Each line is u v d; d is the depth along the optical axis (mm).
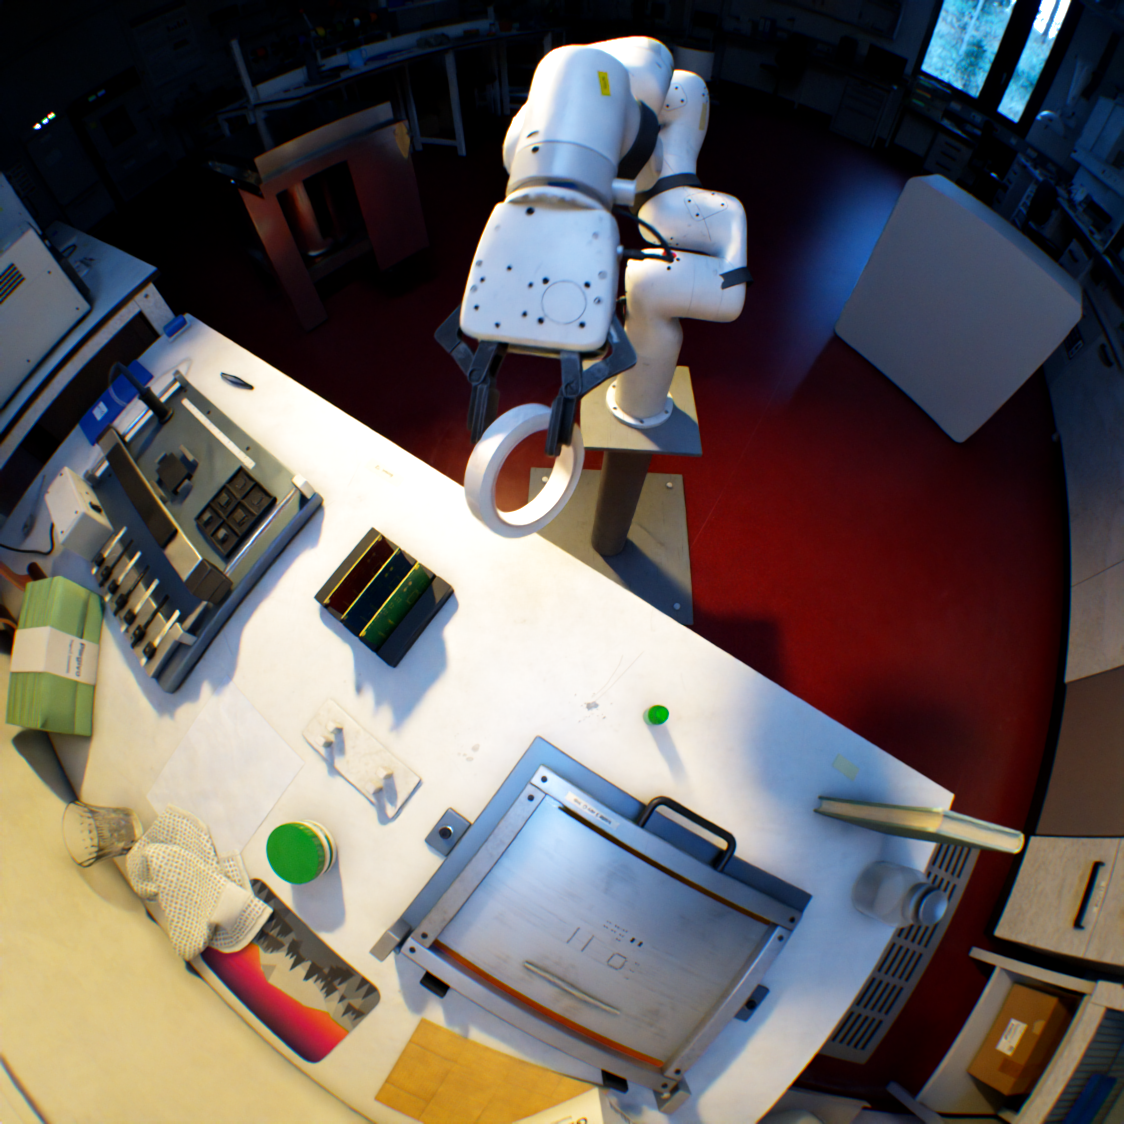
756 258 2102
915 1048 620
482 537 584
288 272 1556
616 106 232
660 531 1401
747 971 319
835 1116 289
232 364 750
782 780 452
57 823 334
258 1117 178
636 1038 302
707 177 2590
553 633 532
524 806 404
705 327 1824
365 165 1204
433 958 333
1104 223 1574
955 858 914
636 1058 290
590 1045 290
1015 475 1526
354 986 347
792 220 2357
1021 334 1060
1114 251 1104
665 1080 263
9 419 553
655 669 513
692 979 331
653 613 541
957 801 999
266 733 475
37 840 280
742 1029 319
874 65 2856
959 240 1070
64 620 444
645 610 542
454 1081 293
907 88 2944
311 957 359
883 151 3625
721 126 3270
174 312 2088
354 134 1111
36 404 604
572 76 216
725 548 1389
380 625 481
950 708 1133
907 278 1356
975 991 670
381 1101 270
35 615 421
